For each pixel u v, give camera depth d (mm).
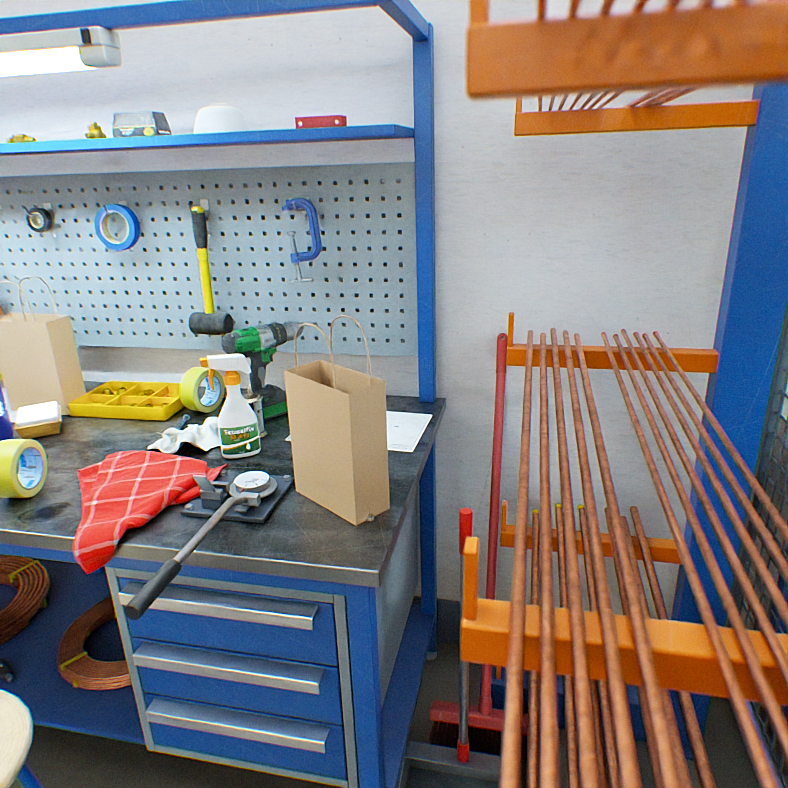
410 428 1446
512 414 1625
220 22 1445
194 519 1105
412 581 1666
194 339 1694
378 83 1416
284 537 1042
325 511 1115
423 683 1783
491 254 1494
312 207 1450
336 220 1493
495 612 551
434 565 1746
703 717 1516
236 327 1653
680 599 1423
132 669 1199
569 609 538
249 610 1034
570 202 1416
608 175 1379
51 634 1787
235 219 1605
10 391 1613
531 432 1631
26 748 984
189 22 1079
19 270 1739
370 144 1467
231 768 1552
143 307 1755
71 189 1617
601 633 511
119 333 1739
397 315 1543
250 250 1568
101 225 1576
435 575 1776
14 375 1589
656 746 411
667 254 1409
